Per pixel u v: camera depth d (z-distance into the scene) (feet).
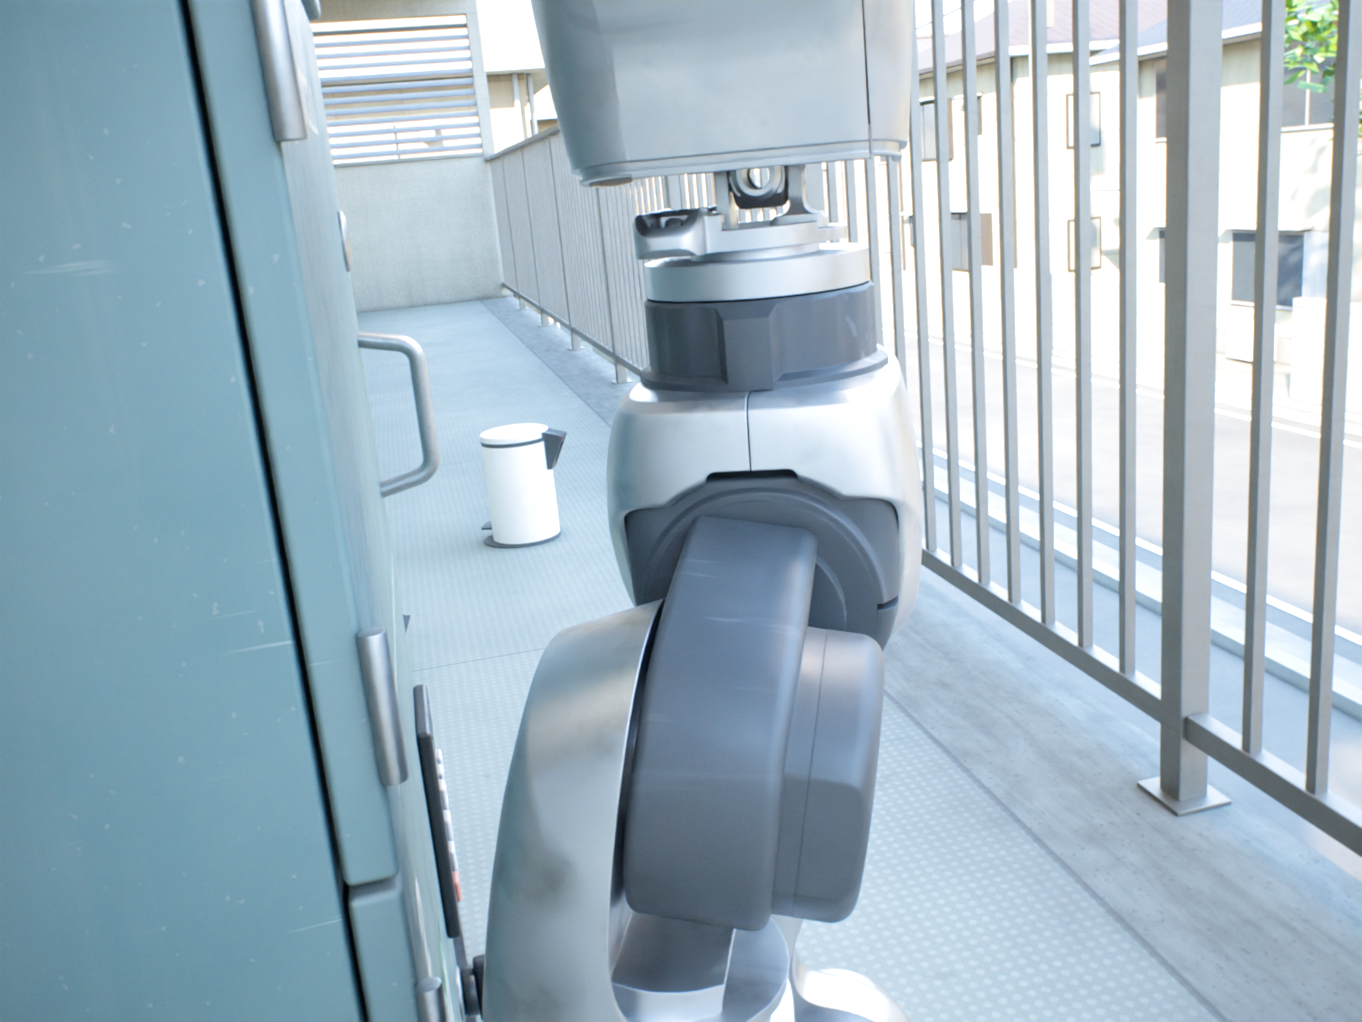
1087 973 4.190
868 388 1.345
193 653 1.179
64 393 1.100
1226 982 4.084
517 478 9.703
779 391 1.367
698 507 1.378
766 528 1.340
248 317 1.132
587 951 1.157
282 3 1.069
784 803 1.119
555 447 9.789
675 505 1.388
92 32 1.043
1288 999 3.978
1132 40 4.866
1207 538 4.920
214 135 1.093
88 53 1.045
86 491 1.122
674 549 1.391
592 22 1.199
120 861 1.206
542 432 9.764
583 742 1.137
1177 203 4.620
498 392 17.677
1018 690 6.429
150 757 1.191
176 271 1.101
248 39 1.080
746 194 1.431
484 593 8.779
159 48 1.058
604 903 1.141
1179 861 4.788
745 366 1.380
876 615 1.377
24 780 1.165
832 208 8.342
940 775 5.619
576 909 1.148
